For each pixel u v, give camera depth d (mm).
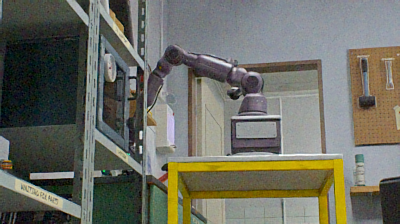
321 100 4740
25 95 2037
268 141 2440
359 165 4398
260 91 2569
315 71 7028
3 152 1478
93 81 1925
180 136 4849
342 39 4834
